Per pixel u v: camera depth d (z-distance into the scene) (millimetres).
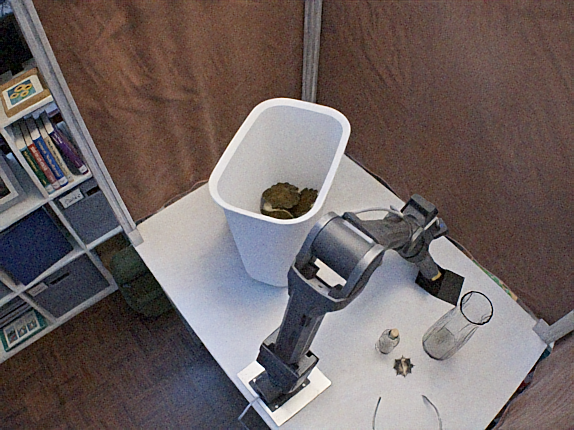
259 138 798
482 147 718
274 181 938
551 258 714
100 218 1514
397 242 609
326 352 811
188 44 732
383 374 779
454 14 592
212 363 1681
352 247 449
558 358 672
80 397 1588
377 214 1002
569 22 442
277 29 853
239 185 768
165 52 719
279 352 605
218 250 954
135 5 605
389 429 716
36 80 1062
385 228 563
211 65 816
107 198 833
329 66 965
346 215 501
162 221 1006
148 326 1779
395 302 868
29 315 1732
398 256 933
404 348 808
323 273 913
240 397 1597
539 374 720
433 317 844
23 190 1239
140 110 783
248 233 697
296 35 910
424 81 748
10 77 1108
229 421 1542
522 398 677
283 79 987
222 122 961
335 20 844
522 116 608
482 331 818
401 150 931
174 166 964
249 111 999
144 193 949
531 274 785
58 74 568
